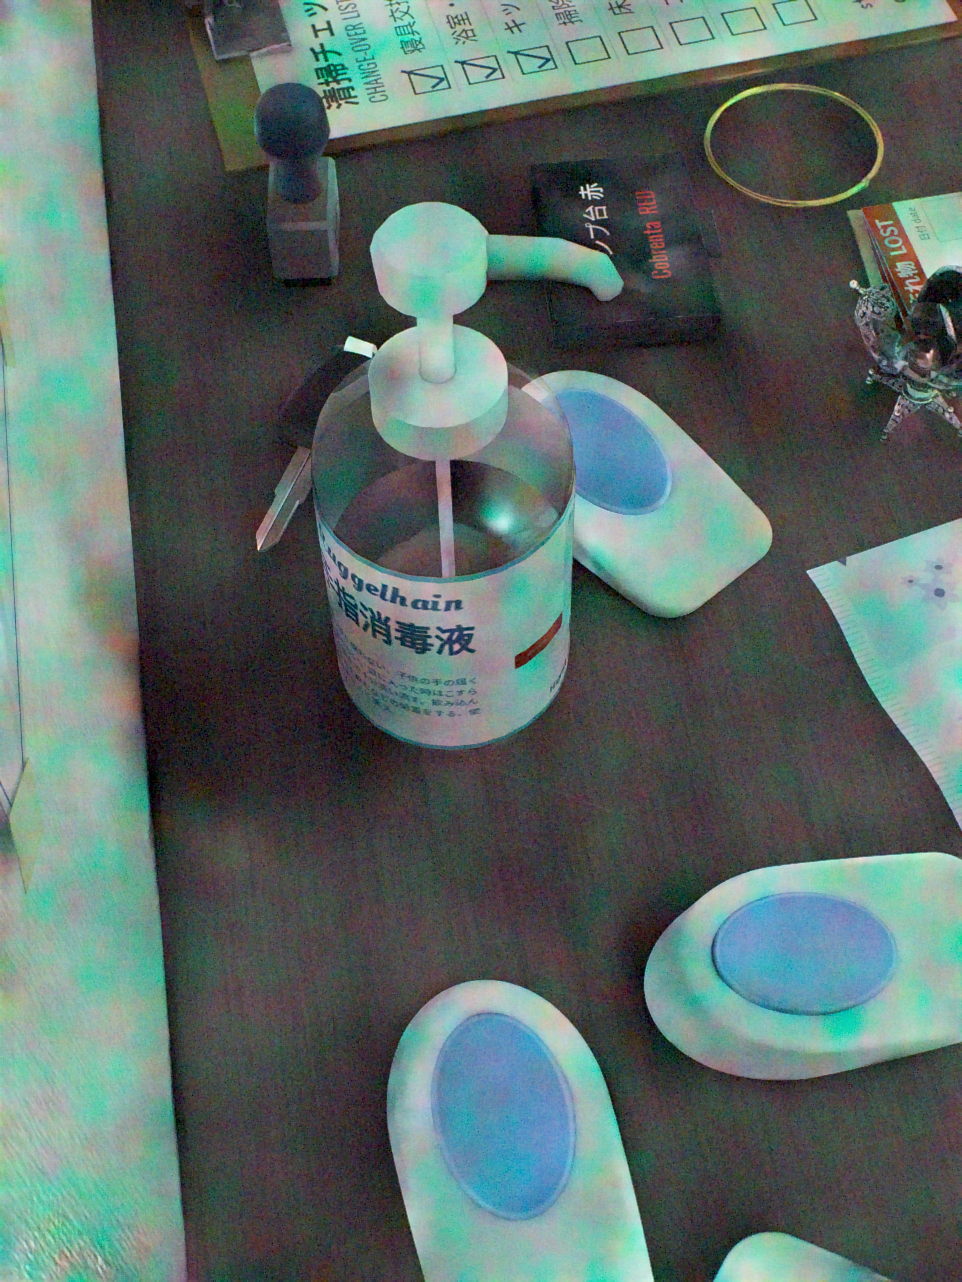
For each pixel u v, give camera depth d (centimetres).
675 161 70.7
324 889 55.5
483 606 50.5
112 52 77.2
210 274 69.9
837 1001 51.5
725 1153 50.8
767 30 76.5
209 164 73.2
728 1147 50.8
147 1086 47.9
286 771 57.8
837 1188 50.2
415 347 48.1
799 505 63.2
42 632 41.8
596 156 73.0
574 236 68.6
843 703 58.7
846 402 65.7
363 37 76.8
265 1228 49.9
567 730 58.4
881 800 56.8
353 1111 51.6
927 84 75.0
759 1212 49.8
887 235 69.4
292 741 58.4
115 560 58.4
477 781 57.4
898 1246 49.3
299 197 66.7
